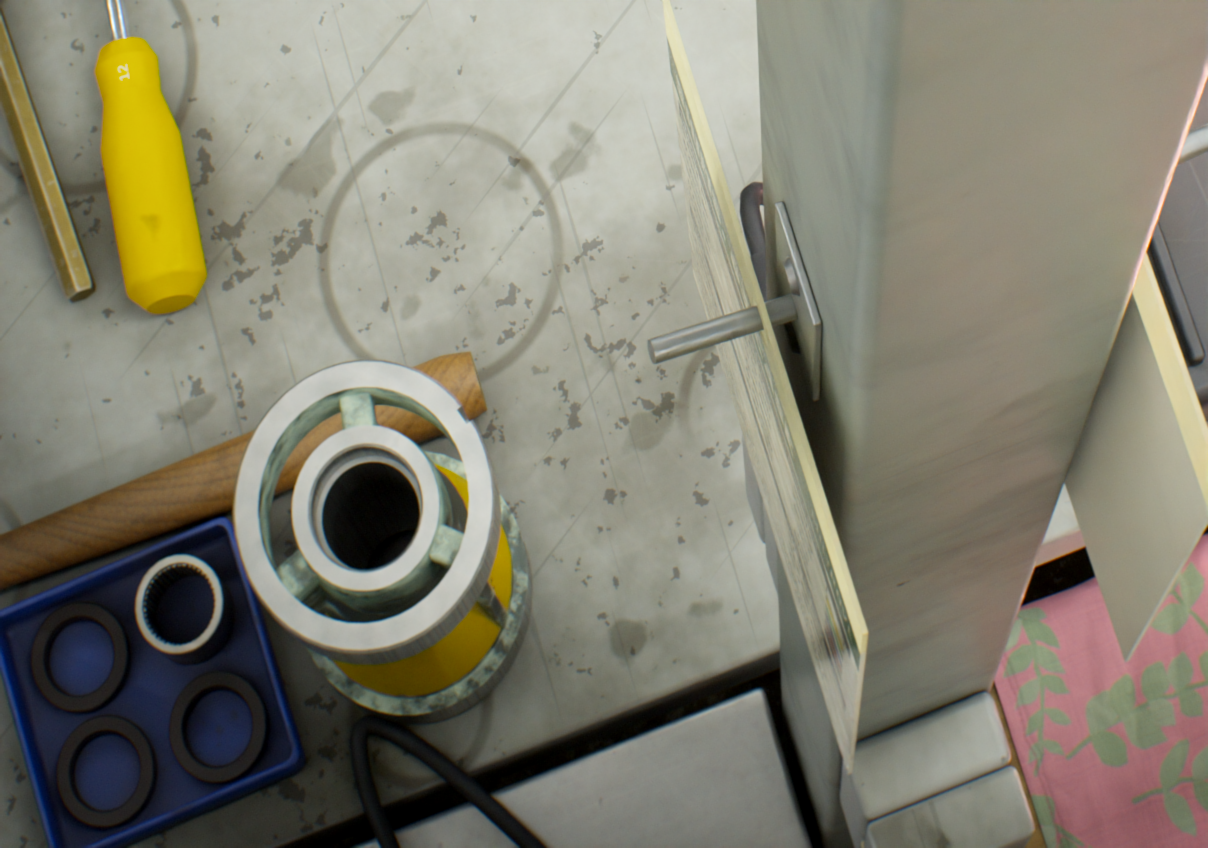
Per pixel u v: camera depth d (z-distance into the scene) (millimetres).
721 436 1354
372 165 1391
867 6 419
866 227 504
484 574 1174
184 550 1334
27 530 1320
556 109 1398
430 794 1327
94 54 1407
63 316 1372
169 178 1359
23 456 1353
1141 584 759
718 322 644
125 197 1355
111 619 1320
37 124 1386
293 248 1380
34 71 1405
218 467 1324
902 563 777
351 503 1242
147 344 1368
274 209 1385
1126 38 460
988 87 456
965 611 883
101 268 1378
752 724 1317
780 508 769
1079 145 501
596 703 1320
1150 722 1414
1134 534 748
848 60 457
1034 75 459
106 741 1313
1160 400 667
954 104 457
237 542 1163
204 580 1333
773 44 558
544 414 1357
